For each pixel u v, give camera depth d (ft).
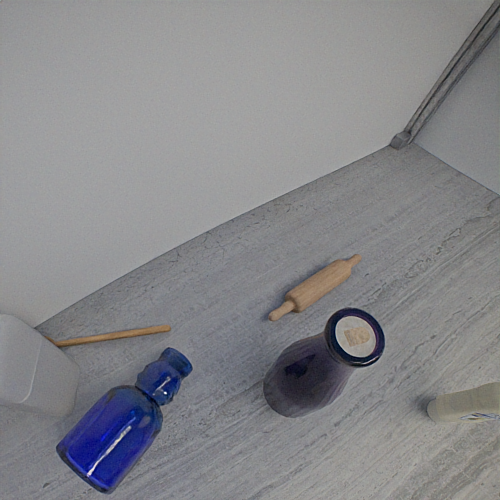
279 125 1.482
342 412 1.503
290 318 1.715
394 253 1.840
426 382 1.522
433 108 1.975
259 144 1.533
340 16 1.163
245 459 1.457
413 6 1.338
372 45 1.366
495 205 1.940
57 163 1.060
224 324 1.726
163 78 0.996
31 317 1.711
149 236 1.720
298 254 1.872
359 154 2.130
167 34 0.891
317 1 1.068
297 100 1.395
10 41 0.730
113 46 0.844
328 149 1.878
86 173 1.166
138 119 1.083
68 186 1.170
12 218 1.140
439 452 1.386
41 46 0.764
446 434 1.415
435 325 1.639
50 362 1.315
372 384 1.543
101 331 1.760
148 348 1.703
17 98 0.823
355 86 1.520
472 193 1.995
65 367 1.466
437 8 1.432
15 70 0.774
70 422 1.576
